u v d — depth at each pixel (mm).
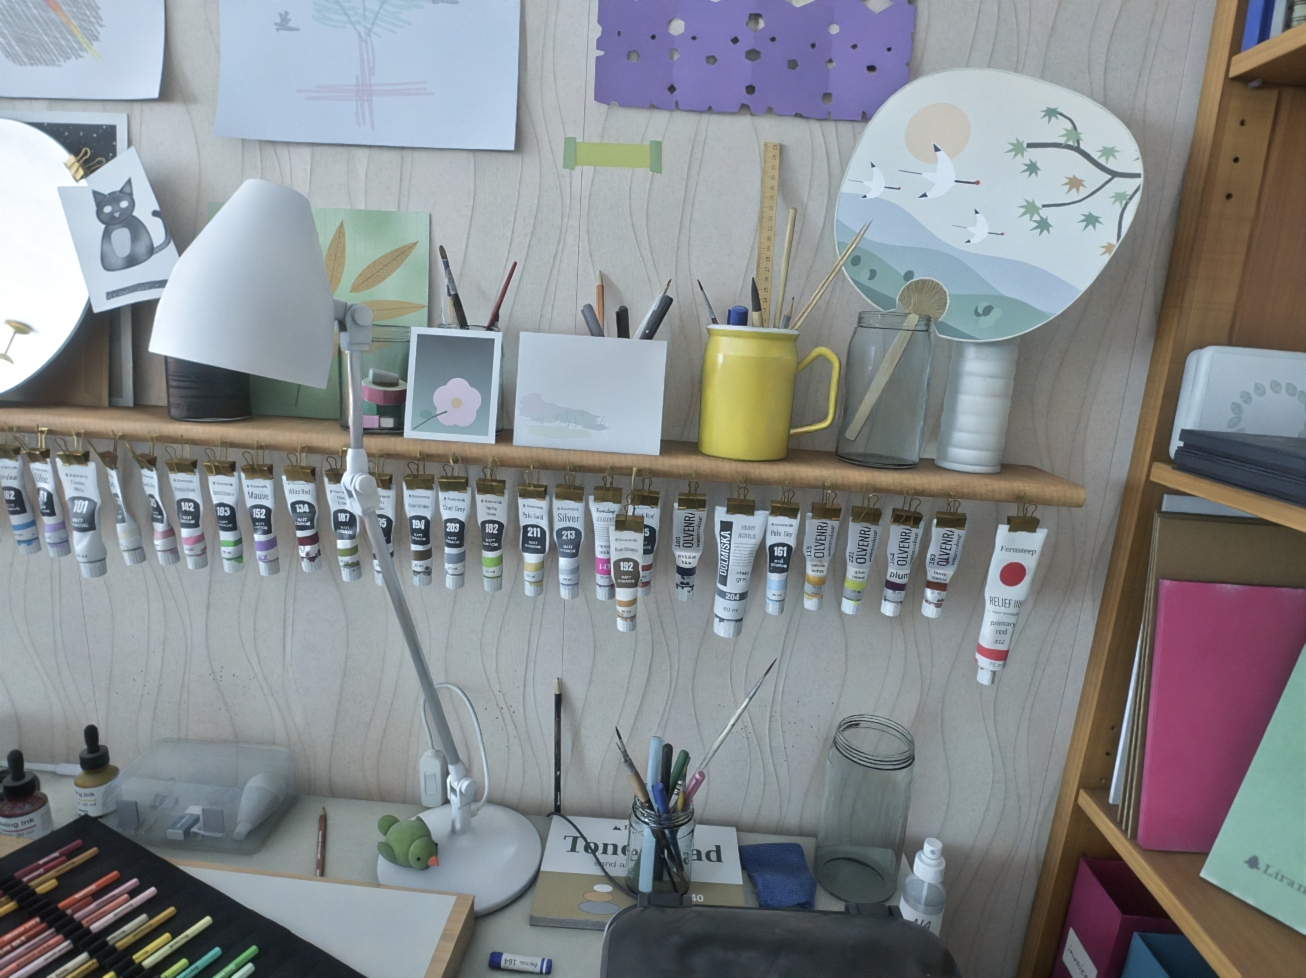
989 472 686
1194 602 685
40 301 695
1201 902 623
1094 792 778
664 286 717
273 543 683
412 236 728
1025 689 813
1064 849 804
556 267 733
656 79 686
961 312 655
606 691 832
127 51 698
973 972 899
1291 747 647
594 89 685
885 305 683
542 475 780
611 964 532
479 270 736
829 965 533
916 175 666
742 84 681
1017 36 671
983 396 672
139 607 832
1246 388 654
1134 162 593
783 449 685
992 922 881
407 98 699
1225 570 696
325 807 833
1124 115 682
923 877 659
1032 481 665
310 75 698
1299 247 662
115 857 674
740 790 853
